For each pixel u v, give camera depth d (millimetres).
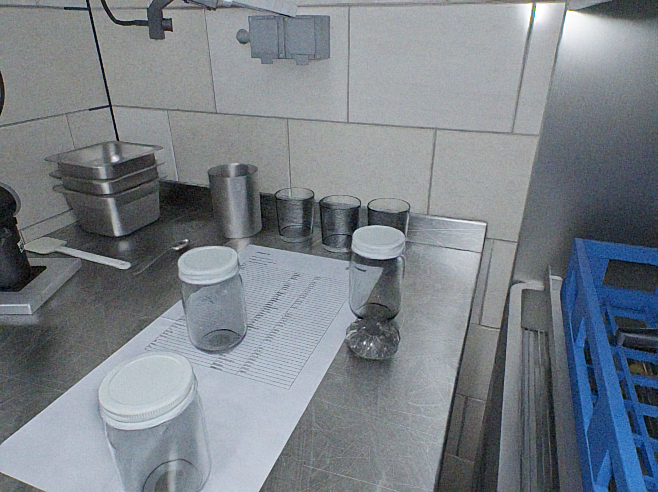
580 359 538
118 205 891
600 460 387
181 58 952
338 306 703
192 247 892
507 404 548
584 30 625
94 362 590
